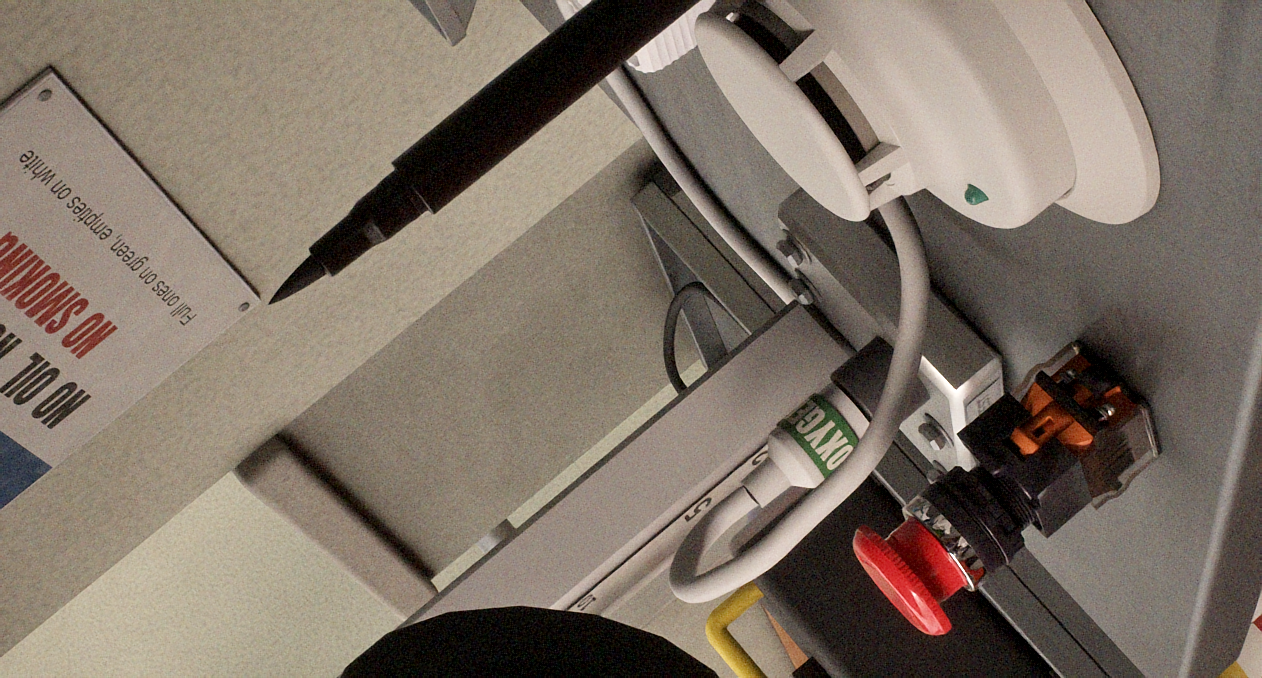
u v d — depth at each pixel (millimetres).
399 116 1554
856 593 1869
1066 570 896
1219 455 601
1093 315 610
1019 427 629
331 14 1415
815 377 806
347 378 1788
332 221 1598
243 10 1354
